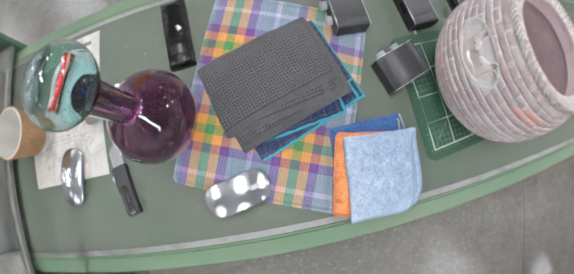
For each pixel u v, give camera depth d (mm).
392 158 482
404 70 482
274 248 511
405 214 514
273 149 504
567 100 252
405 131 479
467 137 514
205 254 511
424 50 522
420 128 515
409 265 1349
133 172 513
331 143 507
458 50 381
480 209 1361
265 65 493
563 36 284
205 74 487
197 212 510
